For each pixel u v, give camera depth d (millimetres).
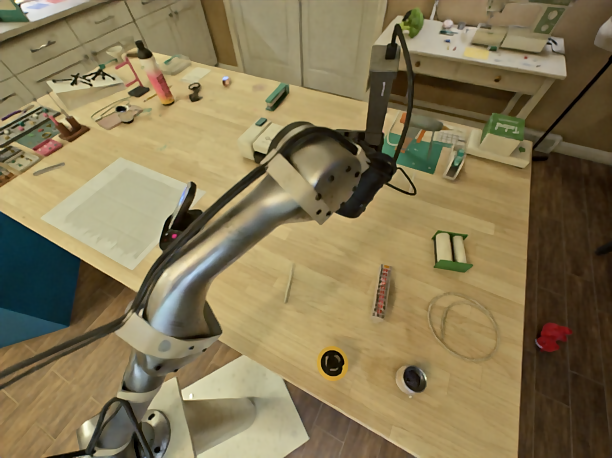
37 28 1606
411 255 621
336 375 436
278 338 525
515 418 442
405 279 587
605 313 1402
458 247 592
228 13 2466
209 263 206
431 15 1820
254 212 207
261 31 2487
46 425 1197
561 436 1122
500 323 529
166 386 553
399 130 889
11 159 851
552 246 1638
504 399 457
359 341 517
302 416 1188
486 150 770
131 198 748
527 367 1271
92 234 681
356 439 1137
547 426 1143
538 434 1128
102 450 359
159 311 205
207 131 917
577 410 1171
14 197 765
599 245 1632
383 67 313
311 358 503
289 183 194
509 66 1436
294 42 2423
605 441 1109
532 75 1442
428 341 514
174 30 2370
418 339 516
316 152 194
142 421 502
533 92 1497
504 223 664
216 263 208
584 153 2034
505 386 468
